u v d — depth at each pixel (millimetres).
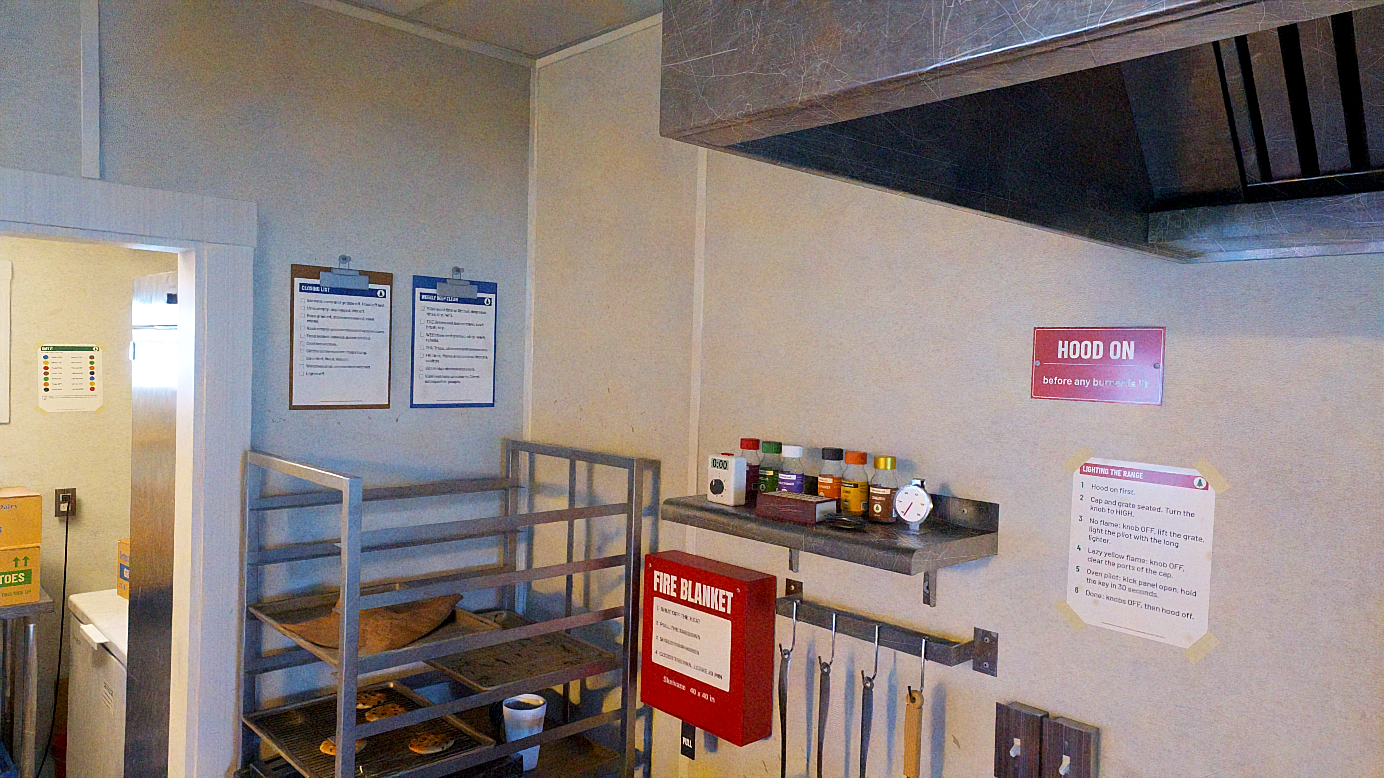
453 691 2348
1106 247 1352
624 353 2163
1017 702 1450
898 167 800
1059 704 1404
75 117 1757
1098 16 412
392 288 2183
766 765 1837
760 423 1848
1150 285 1308
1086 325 1373
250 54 1957
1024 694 1444
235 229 1934
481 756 1795
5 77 1686
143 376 2566
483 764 1882
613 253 2194
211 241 1904
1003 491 1468
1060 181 1004
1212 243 1155
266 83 1980
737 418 1895
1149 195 1165
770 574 1829
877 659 1552
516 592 2462
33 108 1715
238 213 1936
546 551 2397
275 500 1965
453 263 2293
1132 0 402
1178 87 1068
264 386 2003
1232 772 1237
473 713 2299
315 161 2055
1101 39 424
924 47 476
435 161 2249
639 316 2124
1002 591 1470
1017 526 1451
